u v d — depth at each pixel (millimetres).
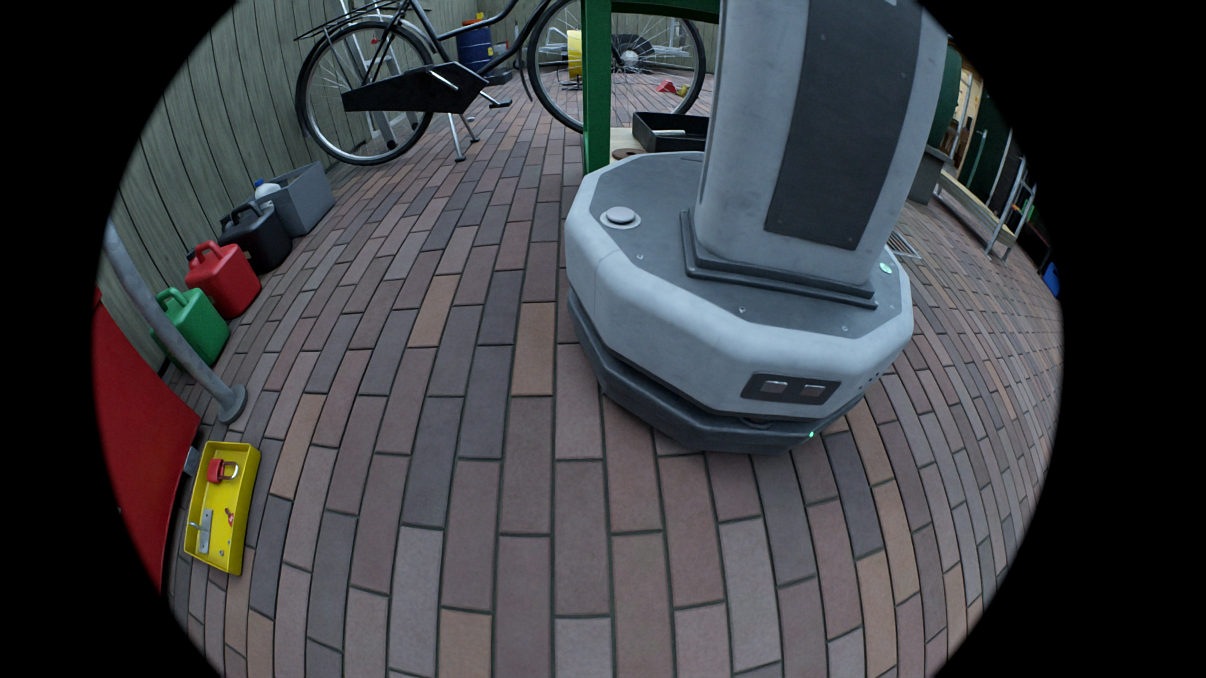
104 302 283
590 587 355
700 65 1023
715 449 424
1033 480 265
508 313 651
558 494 435
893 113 156
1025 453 321
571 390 540
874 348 267
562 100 1993
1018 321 630
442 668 277
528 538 396
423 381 553
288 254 885
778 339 276
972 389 476
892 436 443
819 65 156
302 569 338
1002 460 341
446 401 529
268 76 769
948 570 262
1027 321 632
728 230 291
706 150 294
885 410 478
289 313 688
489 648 301
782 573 340
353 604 316
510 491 437
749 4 144
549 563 376
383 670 262
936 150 929
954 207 1381
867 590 293
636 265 338
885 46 117
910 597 263
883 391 504
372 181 1203
